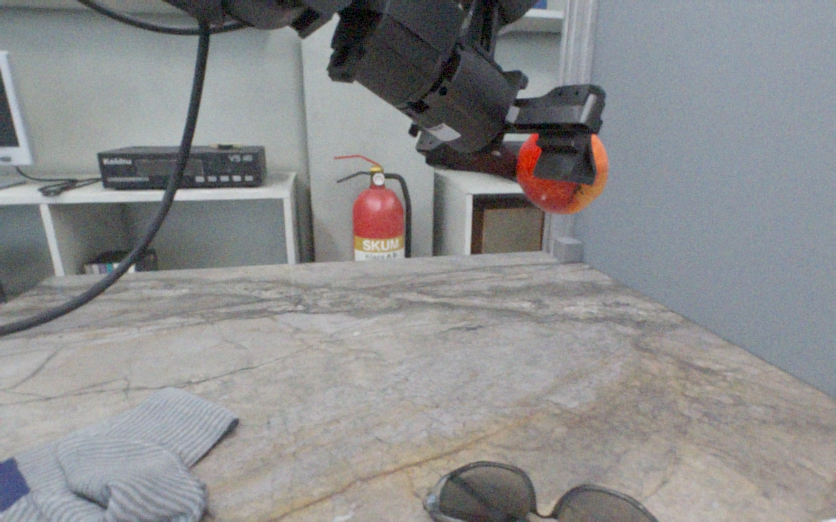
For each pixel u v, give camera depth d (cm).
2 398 42.8
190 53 150.3
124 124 152.6
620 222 73.6
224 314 61.1
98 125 151.3
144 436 36.4
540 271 79.4
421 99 29.8
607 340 55.1
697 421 40.5
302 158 166.7
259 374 47.1
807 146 45.1
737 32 51.7
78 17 141.7
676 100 60.9
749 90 50.7
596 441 37.9
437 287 71.5
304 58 132.4
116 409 41.3
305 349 52.3
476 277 76.2
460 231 143.0
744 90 51.3
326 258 150.9
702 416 41.2
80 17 141.8
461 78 28.2
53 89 145.9
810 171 44.9
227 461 35.3
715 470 34.9
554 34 171.1
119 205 155.9
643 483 33.6
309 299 66.4
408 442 37.6
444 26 26.3
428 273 77.8
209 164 124.8
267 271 78.0
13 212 152.5
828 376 44.4
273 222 169.9
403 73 26.6
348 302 65.5
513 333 56.6
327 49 132.7
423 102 29.5
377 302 65.6
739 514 31.0
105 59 146.3
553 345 53.7
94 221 138.2
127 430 37.3
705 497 32.4
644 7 65.6
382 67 26.1
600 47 75.9
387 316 61.0
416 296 67.9
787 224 47.5
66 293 67.6
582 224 84.1
